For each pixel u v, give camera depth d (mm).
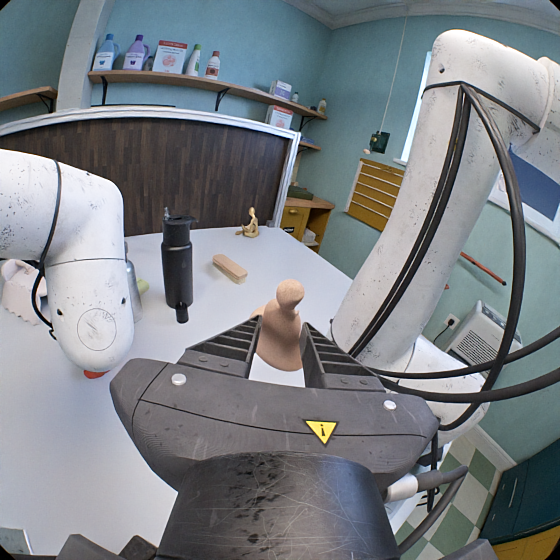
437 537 413
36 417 200
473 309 863
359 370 119
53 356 323
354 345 244
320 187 1905
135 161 709
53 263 141
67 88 523
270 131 936
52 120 373
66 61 411
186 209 975
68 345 145
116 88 849
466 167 130
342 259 1853
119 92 880
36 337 333
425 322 224
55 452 174
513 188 66
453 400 94
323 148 1772
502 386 817
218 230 1109
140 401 59
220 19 851
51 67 443
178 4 624
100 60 572
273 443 53
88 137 529
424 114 145
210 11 769
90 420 261
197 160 868
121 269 204
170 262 494
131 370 73
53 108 641
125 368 75
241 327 154
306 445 54
